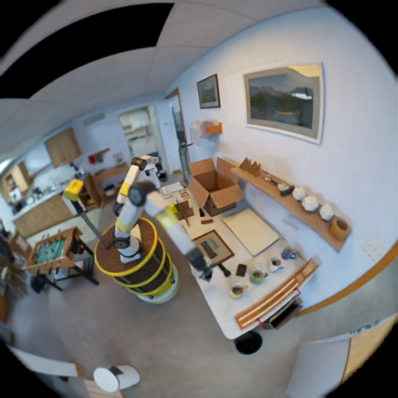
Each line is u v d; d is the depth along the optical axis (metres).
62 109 1.124
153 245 0.916
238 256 0.918
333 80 0.234
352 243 0.381
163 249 1.139
